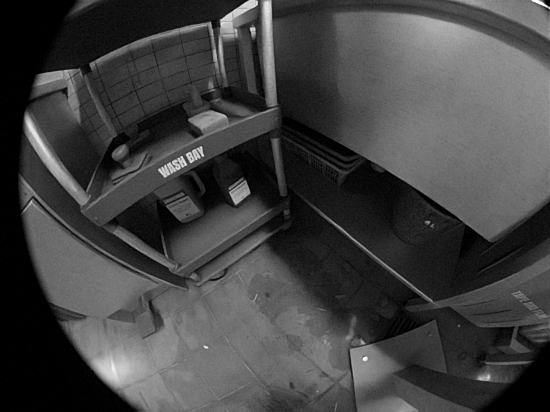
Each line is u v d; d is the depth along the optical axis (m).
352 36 0.231
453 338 0.320
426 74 0.184
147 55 0.277
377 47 0.214
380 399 0.205
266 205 0.562
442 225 0.321
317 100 0.392
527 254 0.113
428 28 0.139
